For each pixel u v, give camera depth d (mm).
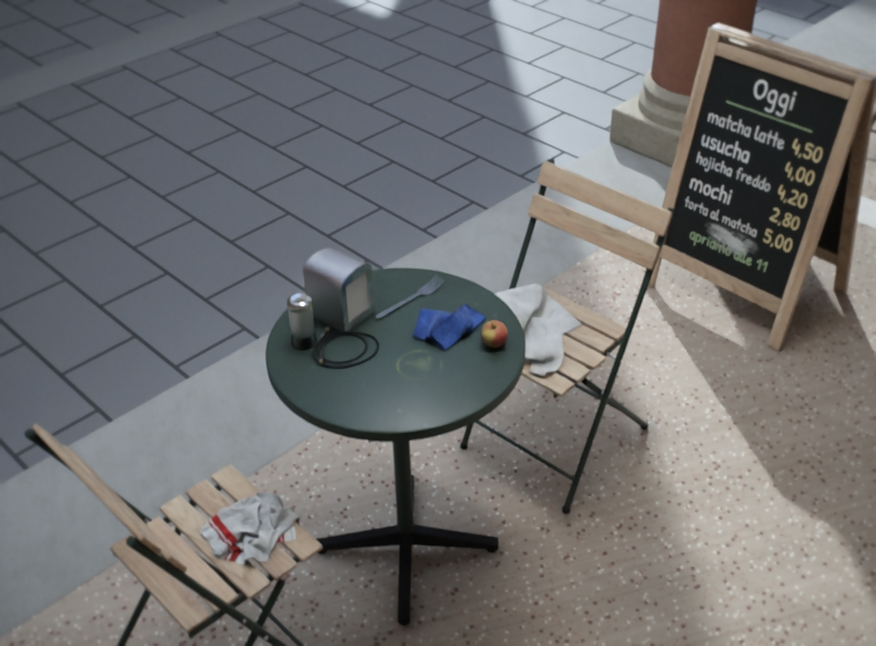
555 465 3141
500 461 3157
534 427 3270
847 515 2974
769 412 3308
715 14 4143
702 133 3535
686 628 2687
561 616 2721
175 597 2226
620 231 2785
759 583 2794
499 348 2430
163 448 3219
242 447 3218
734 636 2666
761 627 2686
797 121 3295
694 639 2661
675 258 3722
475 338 2460
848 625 2687
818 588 2779
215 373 3490
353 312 2482
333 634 2687
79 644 2674
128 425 3301
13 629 2713
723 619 2707
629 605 2744
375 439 2234
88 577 2839
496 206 4280
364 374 2365
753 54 3331
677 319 3684
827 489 3052
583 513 2993
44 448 2131
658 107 4456
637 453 3176
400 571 2765
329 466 3151
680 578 2810
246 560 2301
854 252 3991
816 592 2769
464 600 2764
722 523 2957
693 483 3077
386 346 2441
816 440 3209
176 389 3430
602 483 3082
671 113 4418
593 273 3907
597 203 2819
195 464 3164
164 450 3212
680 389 3398
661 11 4299
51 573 2851
